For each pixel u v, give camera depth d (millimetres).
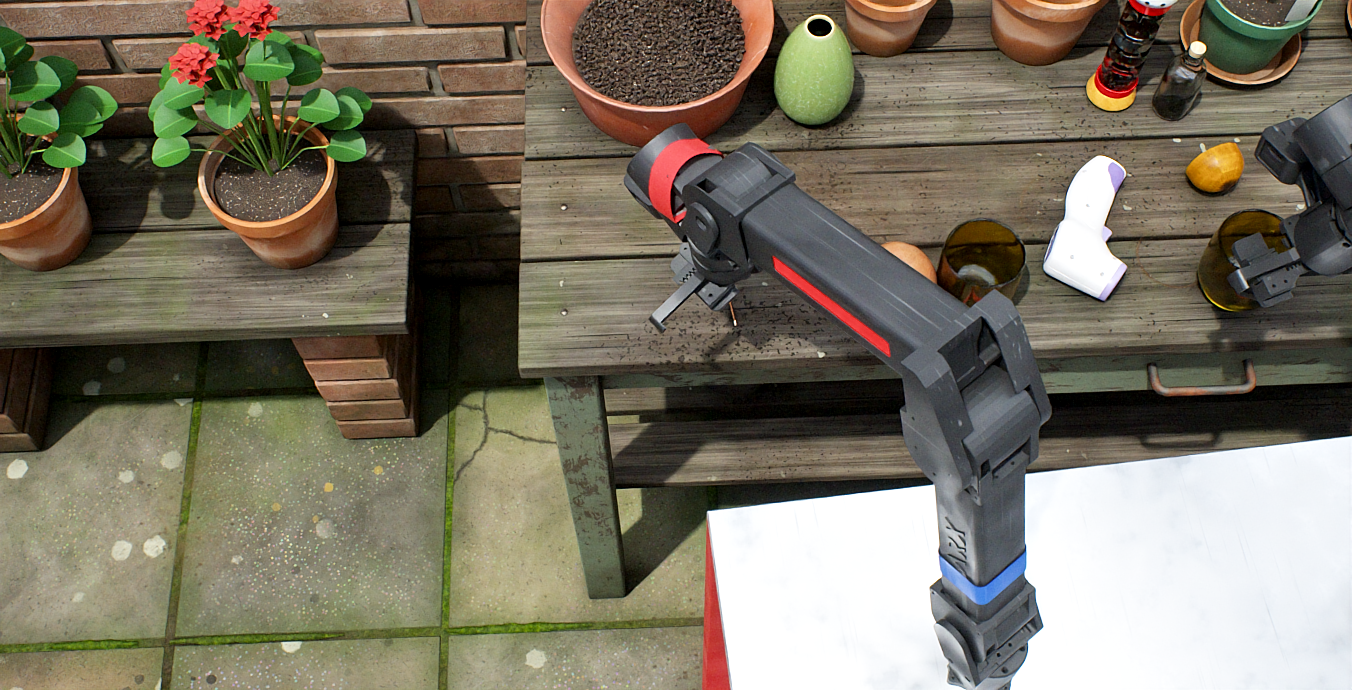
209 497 2255
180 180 1964
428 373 2348
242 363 2357
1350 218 1150
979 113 1571
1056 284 1478
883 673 1298
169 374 2348
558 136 1560
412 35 1849
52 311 1877
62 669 2138
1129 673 1297
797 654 1306
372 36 1848
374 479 2267
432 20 1826
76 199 1846
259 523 2236
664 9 1552
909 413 985
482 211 2235
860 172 1538
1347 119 1126
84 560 2211
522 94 1979
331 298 1884
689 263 1277
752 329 1456
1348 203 1141
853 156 1547
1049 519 1361
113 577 2199
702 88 1505
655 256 1500
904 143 1555
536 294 1475
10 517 2242
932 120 1567
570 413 1583
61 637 2159
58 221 1821
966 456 977
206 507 2248
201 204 1947
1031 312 1464
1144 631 1314
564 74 1467
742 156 1098
